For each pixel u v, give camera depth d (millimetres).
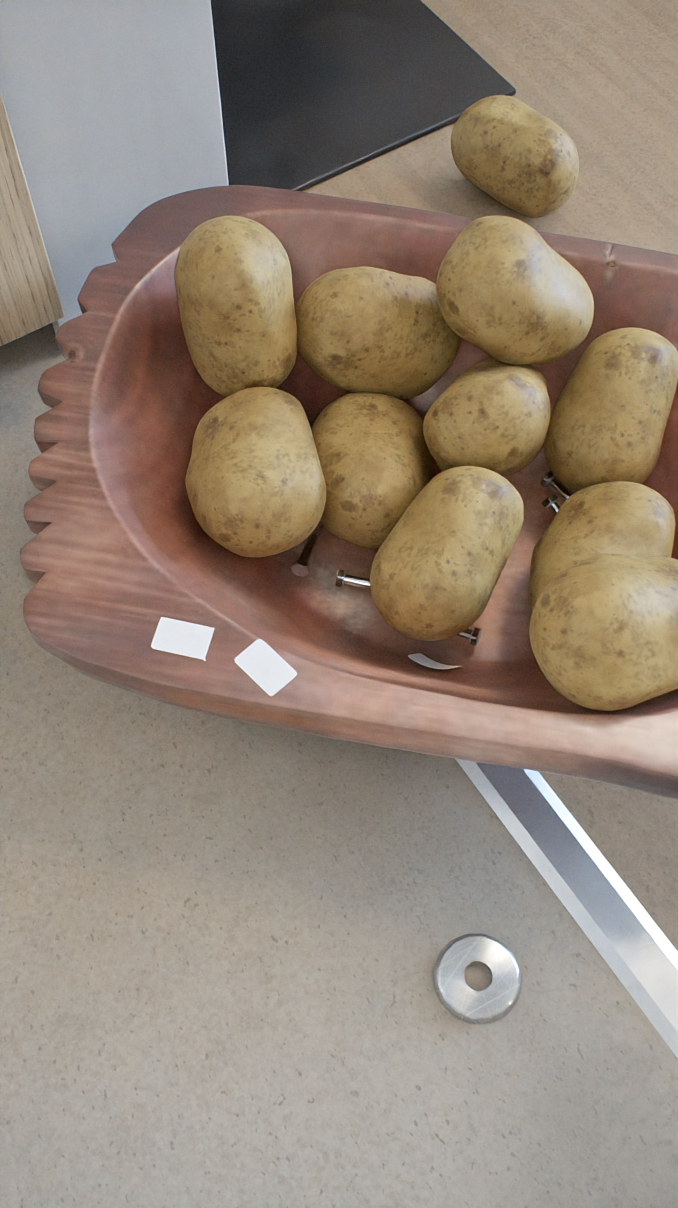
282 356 653
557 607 543
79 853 640
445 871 637
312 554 693
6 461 764
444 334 681
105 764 665
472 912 626
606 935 618
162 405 677
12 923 622
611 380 644
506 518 619
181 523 651
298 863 638
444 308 645
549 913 626
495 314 628
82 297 674
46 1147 571
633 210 877
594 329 710
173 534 637
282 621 639
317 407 734
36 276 693
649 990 605
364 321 650
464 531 605
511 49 964
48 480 615
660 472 705
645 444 653
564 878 633
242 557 674
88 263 755
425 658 654
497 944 614
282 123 911
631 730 549
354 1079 586
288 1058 591
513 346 643
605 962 615
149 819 650
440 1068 589
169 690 562
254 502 610
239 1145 572
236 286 622
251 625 593
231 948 616
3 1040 594
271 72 939
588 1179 566
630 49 965
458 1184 564
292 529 623
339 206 710
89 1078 586
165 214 706
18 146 660
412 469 652
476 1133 575
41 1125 575
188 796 656
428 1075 587
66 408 636
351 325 650
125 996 605
